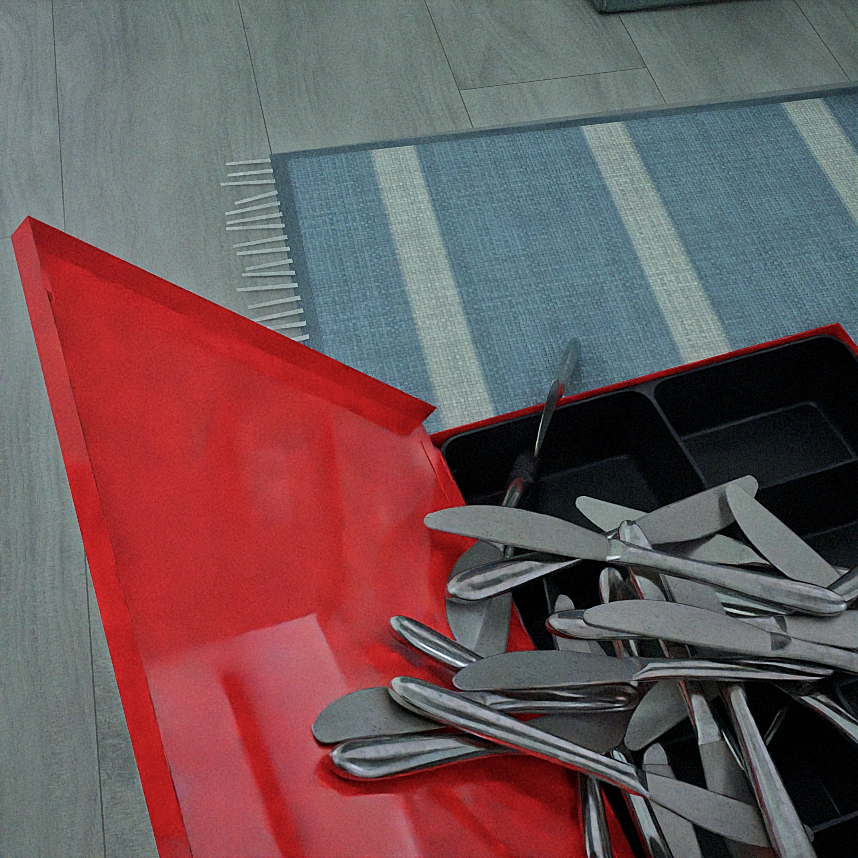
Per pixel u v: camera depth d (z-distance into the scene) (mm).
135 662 425
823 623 650
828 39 1106
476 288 911
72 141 1014
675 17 1124
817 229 952
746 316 896
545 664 586
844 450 818
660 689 632
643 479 803
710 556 697
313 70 1073
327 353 872
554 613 622
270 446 607
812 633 644
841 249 939
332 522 600
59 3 1133
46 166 996
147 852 660
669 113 1037
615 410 789
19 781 684
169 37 1102
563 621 618
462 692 554
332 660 525
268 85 1060
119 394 546
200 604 489
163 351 597
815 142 1014
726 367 797
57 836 665
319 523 591
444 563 651
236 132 1022
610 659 603
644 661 603
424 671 569
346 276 918
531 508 741
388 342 879
